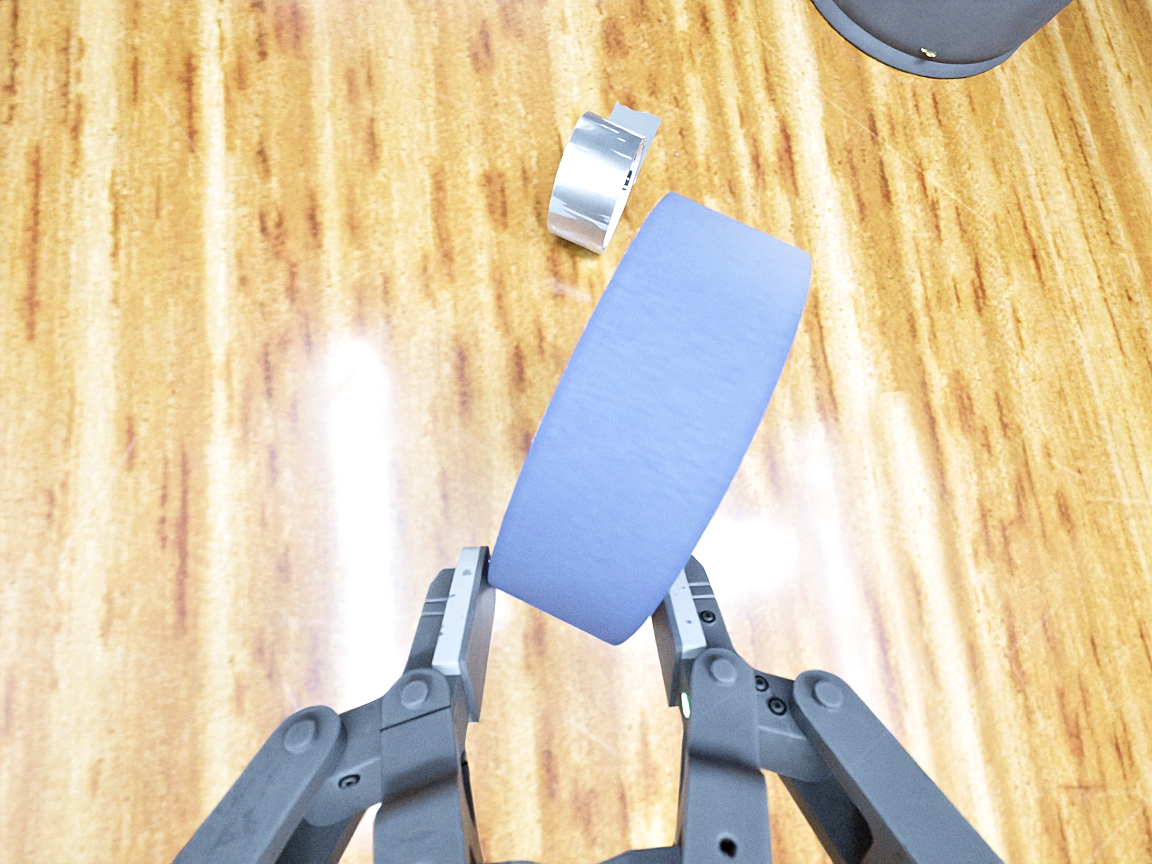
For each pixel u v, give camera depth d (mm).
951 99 428
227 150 333
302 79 349
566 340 343
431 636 109
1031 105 440
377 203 341
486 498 318
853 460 358
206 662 281
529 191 359
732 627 325
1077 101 449
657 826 299
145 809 266
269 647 287
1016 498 371
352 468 310
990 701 341
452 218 347
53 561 279
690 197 376
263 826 74
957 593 351
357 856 275
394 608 299
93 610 278
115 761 268
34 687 268
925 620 345
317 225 333
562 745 299
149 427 298
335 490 306
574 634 311
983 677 343
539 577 105
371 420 316
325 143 343
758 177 388
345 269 330
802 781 96
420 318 332
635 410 87
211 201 326
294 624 291
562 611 114
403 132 353
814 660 329
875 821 76
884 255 391
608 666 311
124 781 267
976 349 388
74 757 265
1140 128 454
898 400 371
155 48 338
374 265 334
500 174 358
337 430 312
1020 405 385
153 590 284
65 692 270
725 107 395
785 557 338
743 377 87
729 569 332
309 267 327
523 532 98
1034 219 419
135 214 318
